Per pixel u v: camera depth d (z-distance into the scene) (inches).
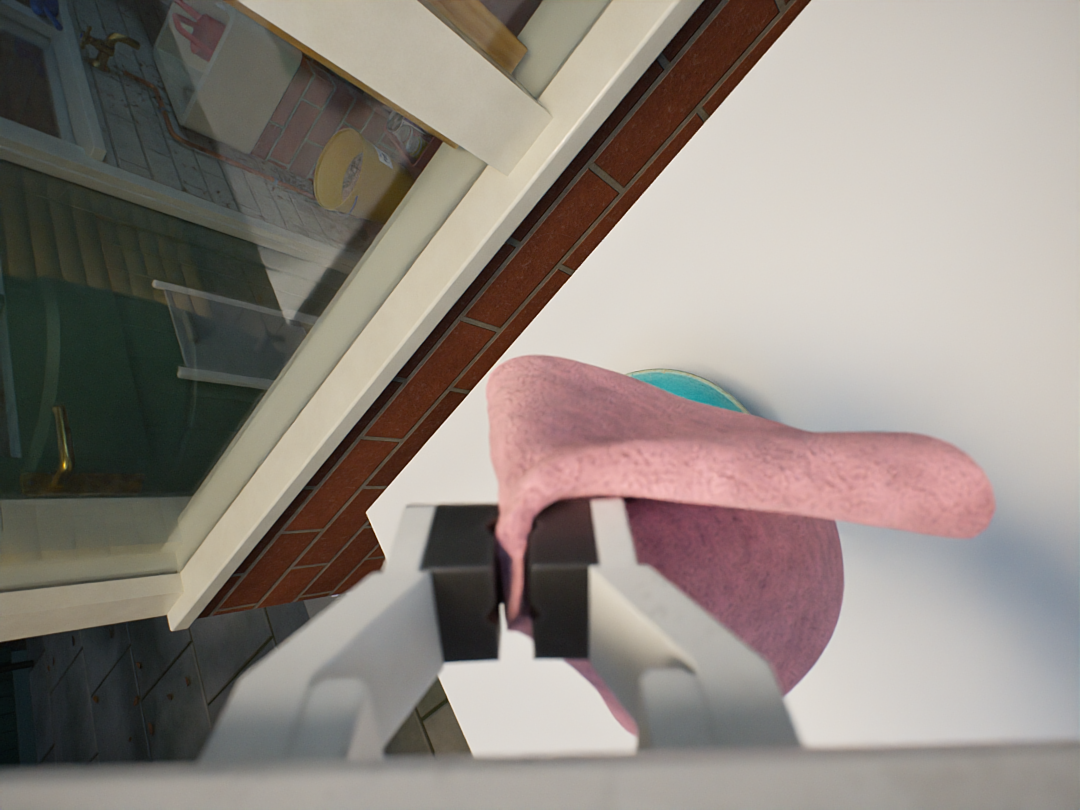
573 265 28.95
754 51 24.00
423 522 3.42
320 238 76.05
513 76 23.17
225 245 64.42
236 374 51.53
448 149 25.75
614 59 21.01
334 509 35.81
